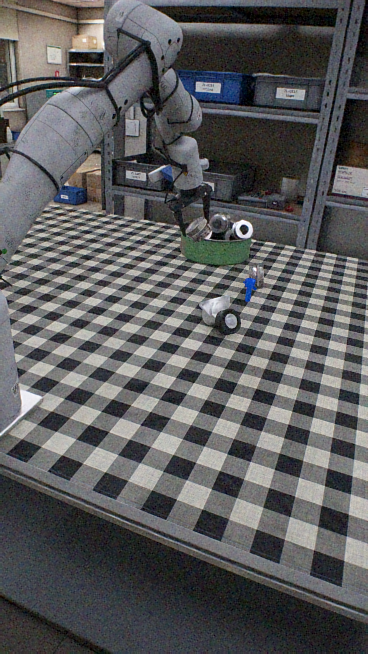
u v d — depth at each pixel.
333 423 0.770
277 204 1.871
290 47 1.989
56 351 0.918
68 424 0.726
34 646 1.157
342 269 1.472
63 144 0.587
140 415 0.758
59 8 8.186
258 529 0.572
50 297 1.141
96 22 8.552
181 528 0.571
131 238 1.616
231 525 0.575
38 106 7.941
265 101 1.701
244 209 1.900
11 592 1.062
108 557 1.167
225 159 2.342
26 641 1.166
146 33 0.615
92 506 0.651
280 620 1.045
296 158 2.193
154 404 0.787
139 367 0.886
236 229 1.452
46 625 1.208
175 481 0.635
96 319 1.052
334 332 1.071
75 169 0.627
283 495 0.624
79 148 0.605
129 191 2.091
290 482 0.646
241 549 0.544
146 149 2.403
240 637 1.006
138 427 0.731
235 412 0.781
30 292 1.160
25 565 1.128
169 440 0.709
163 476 0.642
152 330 1.022
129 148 2.540
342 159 2.053
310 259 1.539
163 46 0.628
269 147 2.223
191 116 0.920
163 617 1.037
